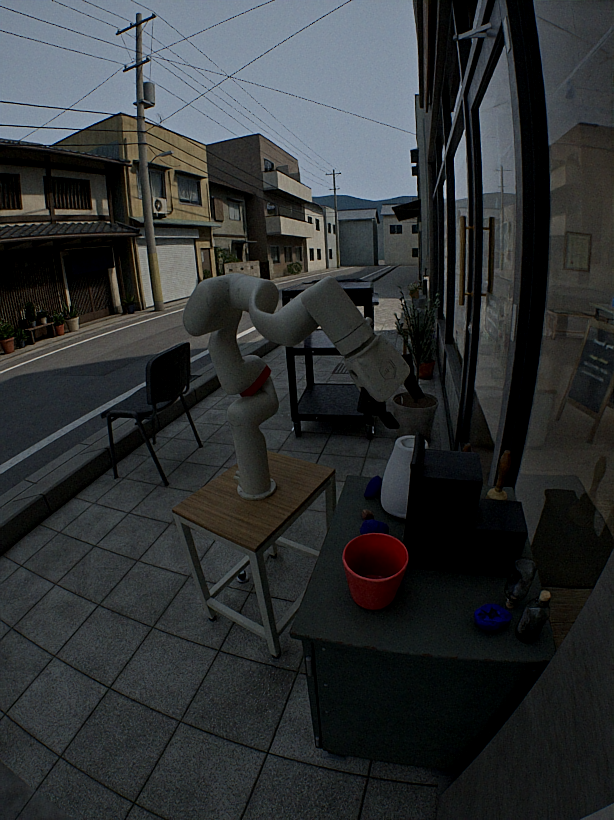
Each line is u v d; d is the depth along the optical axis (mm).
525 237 806
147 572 1545
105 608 1335
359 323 645
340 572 653
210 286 810
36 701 896
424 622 531
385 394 673
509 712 511
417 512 593
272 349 5323
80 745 786
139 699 974
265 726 913
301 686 1044
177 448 2677
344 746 726
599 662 251
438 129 3337
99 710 914
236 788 725
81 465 2190
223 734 884
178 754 811
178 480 2273
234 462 2456
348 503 847
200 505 1115
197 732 885
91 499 2084
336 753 807
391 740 653
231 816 648
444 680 509
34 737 773
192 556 1166
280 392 3654
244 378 1038
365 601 554
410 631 519
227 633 1252
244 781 746
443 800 604
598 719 218
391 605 572
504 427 1010
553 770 252
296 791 719
